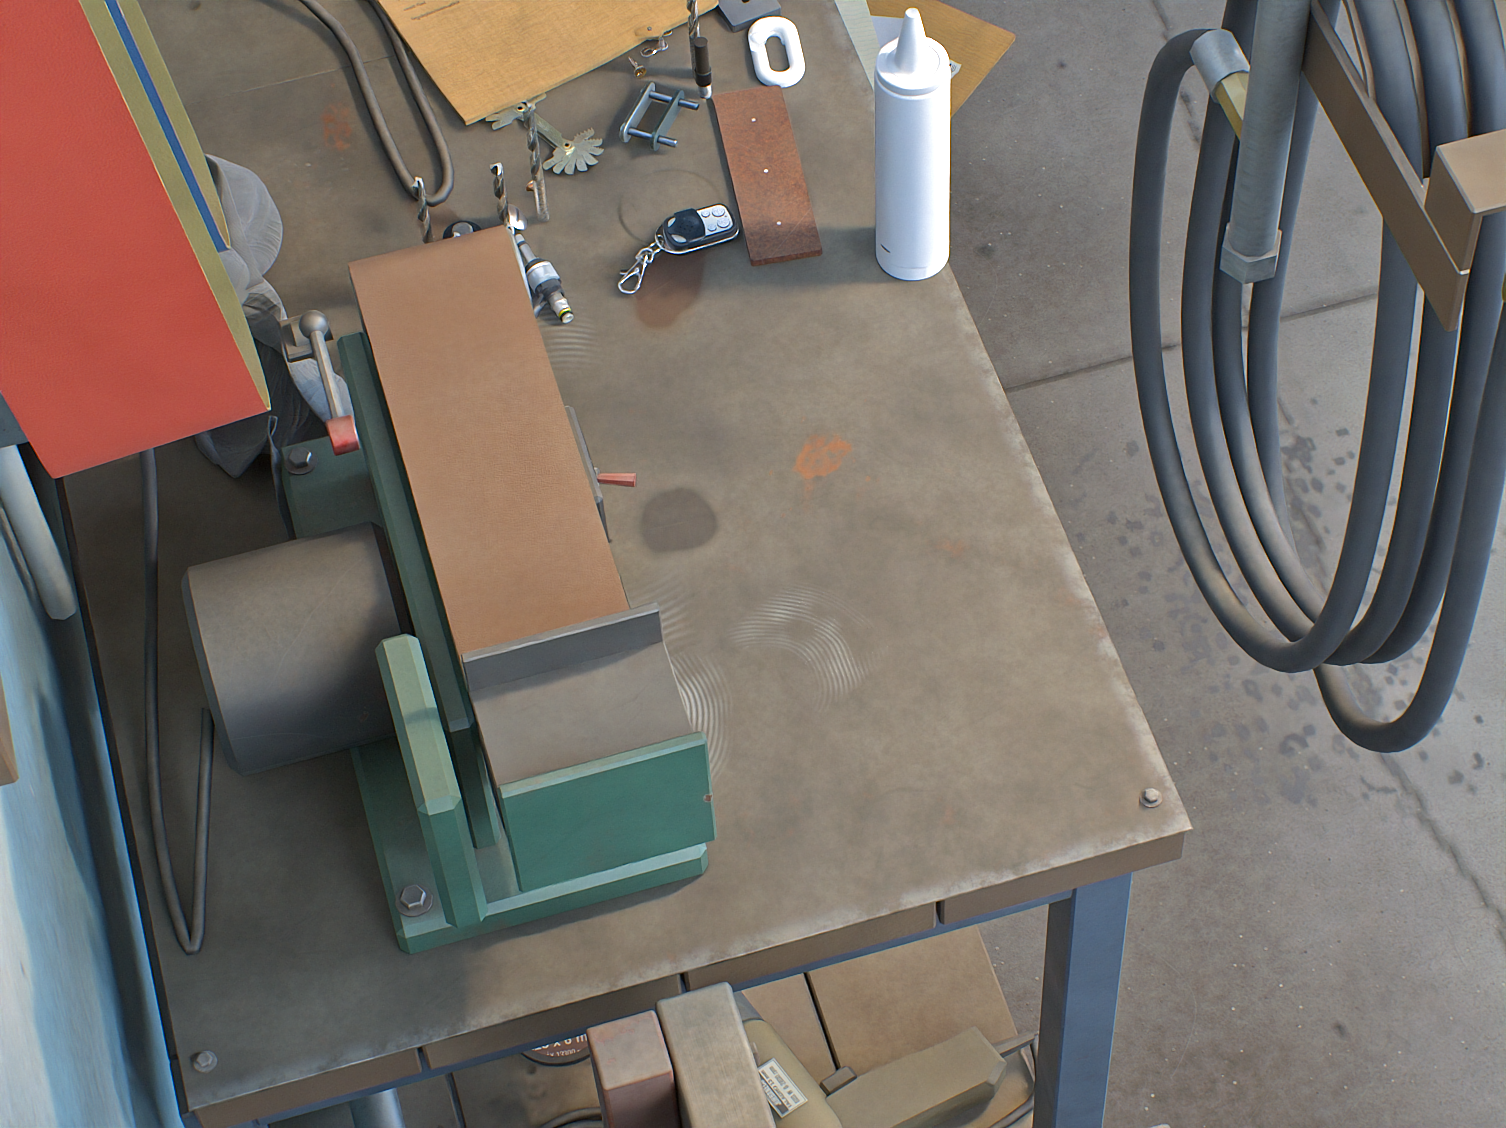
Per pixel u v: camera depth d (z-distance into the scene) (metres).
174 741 1.911
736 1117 1.653
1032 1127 2.276
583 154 2.178
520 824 1.665
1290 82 1.262
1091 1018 2.064
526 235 2.141
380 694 1.786
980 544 1.975
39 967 1.539
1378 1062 2.735
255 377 1.405
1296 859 2.856
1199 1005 2.773
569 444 1.802
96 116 1.198
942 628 1.938
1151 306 1.554
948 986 2.494
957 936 2.520
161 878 1.847
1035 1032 2.764
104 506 2.018
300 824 1.873
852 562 1.970
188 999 1.807
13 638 1.799
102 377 1.318
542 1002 1.797
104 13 1.244
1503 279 1.270
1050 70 3.447
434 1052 1.801
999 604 1.947
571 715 1.681
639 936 1.820
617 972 1.807
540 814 1.663
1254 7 1.353
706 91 2.204
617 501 2.005
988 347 3.221
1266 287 1.539
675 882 1.840
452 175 2.167
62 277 1.263
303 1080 1.782
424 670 1.712
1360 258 3.273
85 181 1.224
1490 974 2.781
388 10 2.256
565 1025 1.821
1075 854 1.841
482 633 1.727
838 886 1.835
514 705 1.686
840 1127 2.364
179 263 1.276
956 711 1.902
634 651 1.704
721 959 1.809
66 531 2.058
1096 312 3.243
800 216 2.134
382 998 1.803
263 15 2.275
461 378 1.834
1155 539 3.072
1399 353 1.282
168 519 2.010
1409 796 2.891
